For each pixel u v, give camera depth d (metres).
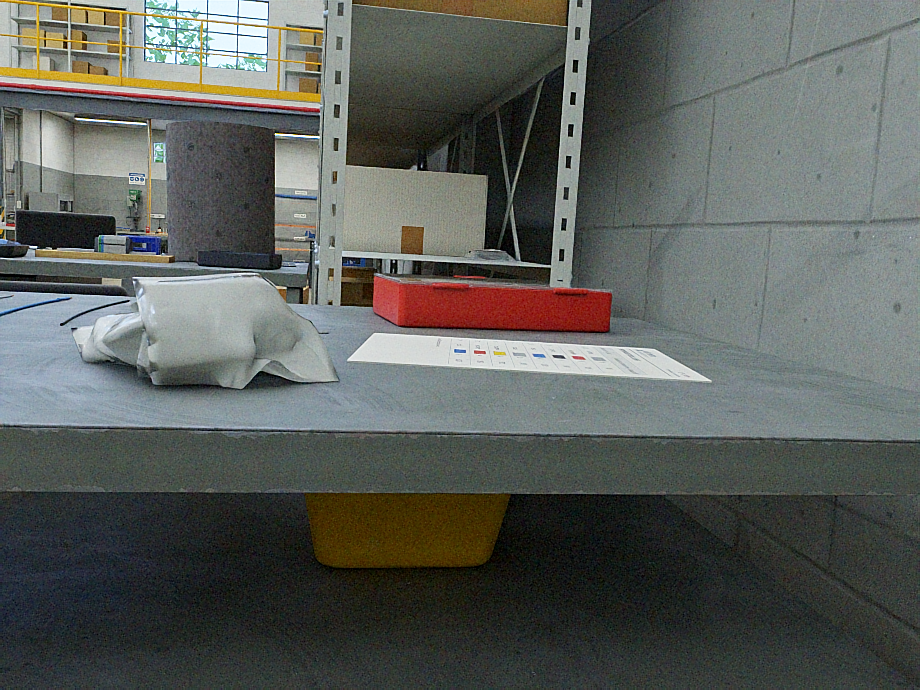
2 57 16.273
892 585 0.862
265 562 0.775
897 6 0.884
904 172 0.865
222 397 0.512
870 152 0.920
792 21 1.081
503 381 0.632
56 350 0.658
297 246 17.688
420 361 0.702
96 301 1.081
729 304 1.219
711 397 0.614
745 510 1.155
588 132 1.881
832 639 0.683
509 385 0.616
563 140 1.357
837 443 0.496
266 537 0.838
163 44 16.797
